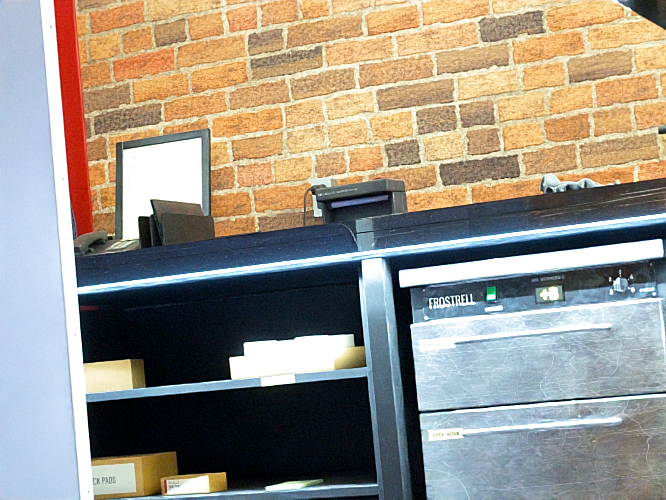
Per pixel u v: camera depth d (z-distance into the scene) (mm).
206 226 4254
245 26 4834
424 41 4595
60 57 5089
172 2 4940
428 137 4582
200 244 3957
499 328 3716
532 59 4461
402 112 4617
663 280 3613
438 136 4569
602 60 4379
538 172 4445
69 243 3260
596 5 4390
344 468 4589
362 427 4569
